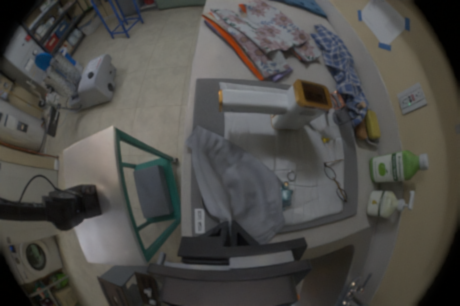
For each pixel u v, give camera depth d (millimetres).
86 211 275
